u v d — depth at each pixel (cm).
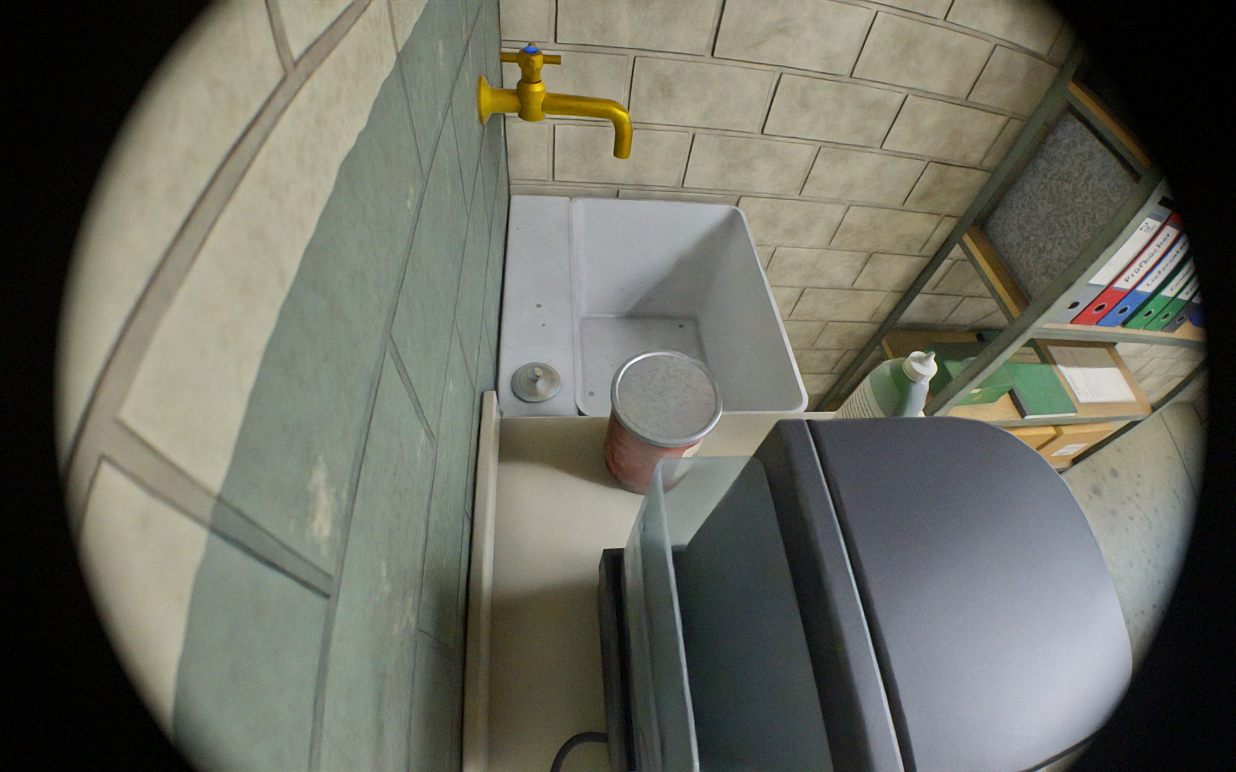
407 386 28.2
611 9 69.3
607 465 58.9
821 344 145.0
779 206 102.7
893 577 22.5
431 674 31.1
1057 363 142.4
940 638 21.1
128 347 8.3
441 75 34.8
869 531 23.7
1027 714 19.4
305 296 16.0
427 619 31.0
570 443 61.2
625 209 97.7
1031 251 94.7
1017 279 98.7
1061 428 145.9
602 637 46.6
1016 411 129.6
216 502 11.1
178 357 9.9
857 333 142.1
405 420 27.7
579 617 50.3
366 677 20.1
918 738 18.6
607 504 57.4
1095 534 165.7
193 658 9.6
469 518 48.1
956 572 22.9
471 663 41.6
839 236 110.9
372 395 22.6
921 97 83.5
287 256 14.7
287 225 14.6
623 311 120.1
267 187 13.3
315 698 15.4
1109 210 76.3
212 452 11.1
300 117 14.9
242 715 11.1
